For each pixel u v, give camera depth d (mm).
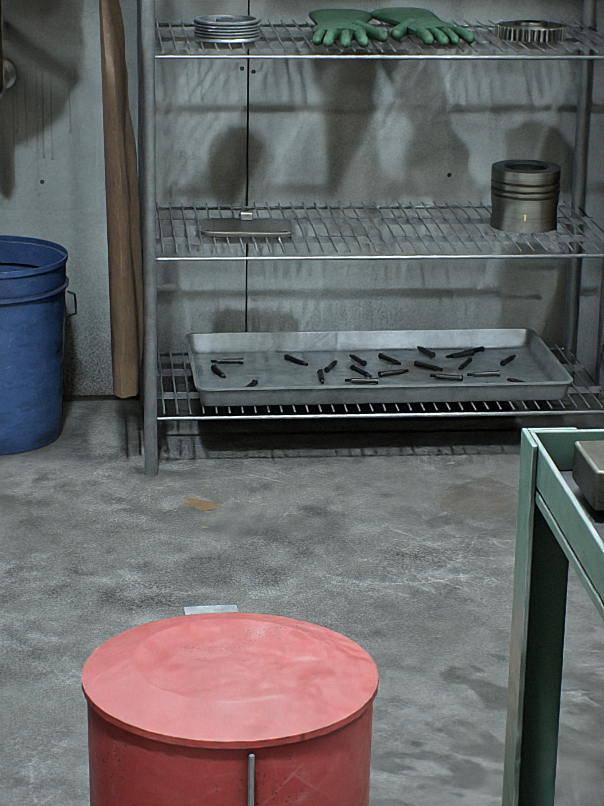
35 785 2651
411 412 4146
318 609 3201
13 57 3961
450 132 4084
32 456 3859
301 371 3992
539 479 1392
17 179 4036
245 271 4136
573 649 3073
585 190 4147
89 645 3061
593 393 4289
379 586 3291
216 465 3827
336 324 4187
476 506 3642
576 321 4194
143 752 2000
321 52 4012
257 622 2189
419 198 4121
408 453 3907
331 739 2014
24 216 4060
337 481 3754
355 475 3786
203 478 3758
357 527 3536
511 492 3713
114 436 3976
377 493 3697
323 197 4102
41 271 3780
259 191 4087
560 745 2778
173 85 4006
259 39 3682
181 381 4194
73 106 4001
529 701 1494
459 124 4081
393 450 3922
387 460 3867
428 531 3523
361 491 3706
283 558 3398
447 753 2752
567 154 4120
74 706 2868
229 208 4058
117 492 3682
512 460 3878
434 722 2838
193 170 4062
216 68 4003
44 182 4042
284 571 3345
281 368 4009
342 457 3880
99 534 3487
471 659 3035
